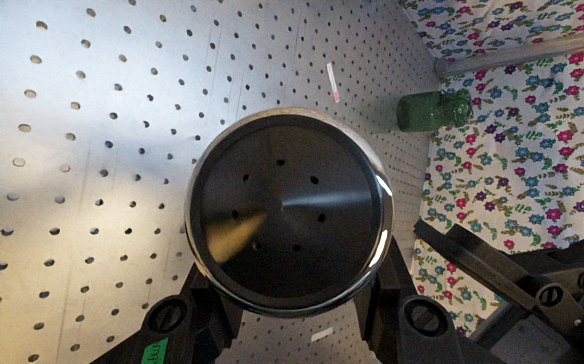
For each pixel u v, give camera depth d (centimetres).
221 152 5.2
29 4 18.3
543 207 58.4
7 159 18.3
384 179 5.2
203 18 26.8
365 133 51.2
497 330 13.7
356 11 45.1
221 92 29.0
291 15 35.0
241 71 30.5
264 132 5.0
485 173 66.7
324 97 41.4
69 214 20.9
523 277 10.3
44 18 18.8
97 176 22.0
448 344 5.6
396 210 65.5
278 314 5.0
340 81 43.9
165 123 25.3
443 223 72.1
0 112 17.8
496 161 65.4
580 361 11.2
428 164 76.6
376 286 6.8
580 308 10.1
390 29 53.9
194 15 26.2
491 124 67.0
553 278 10.4
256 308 5.1
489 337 13.9
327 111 42.3
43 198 19.8
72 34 20.0
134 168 23.8
